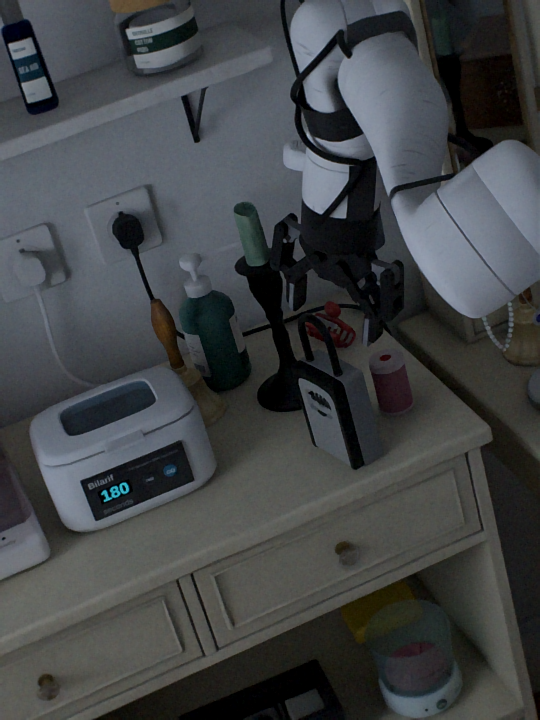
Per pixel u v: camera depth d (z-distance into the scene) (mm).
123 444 1430
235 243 1636
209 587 1450
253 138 1729
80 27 1600
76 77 1608
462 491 1518
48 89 1510
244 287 1807
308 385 1460
